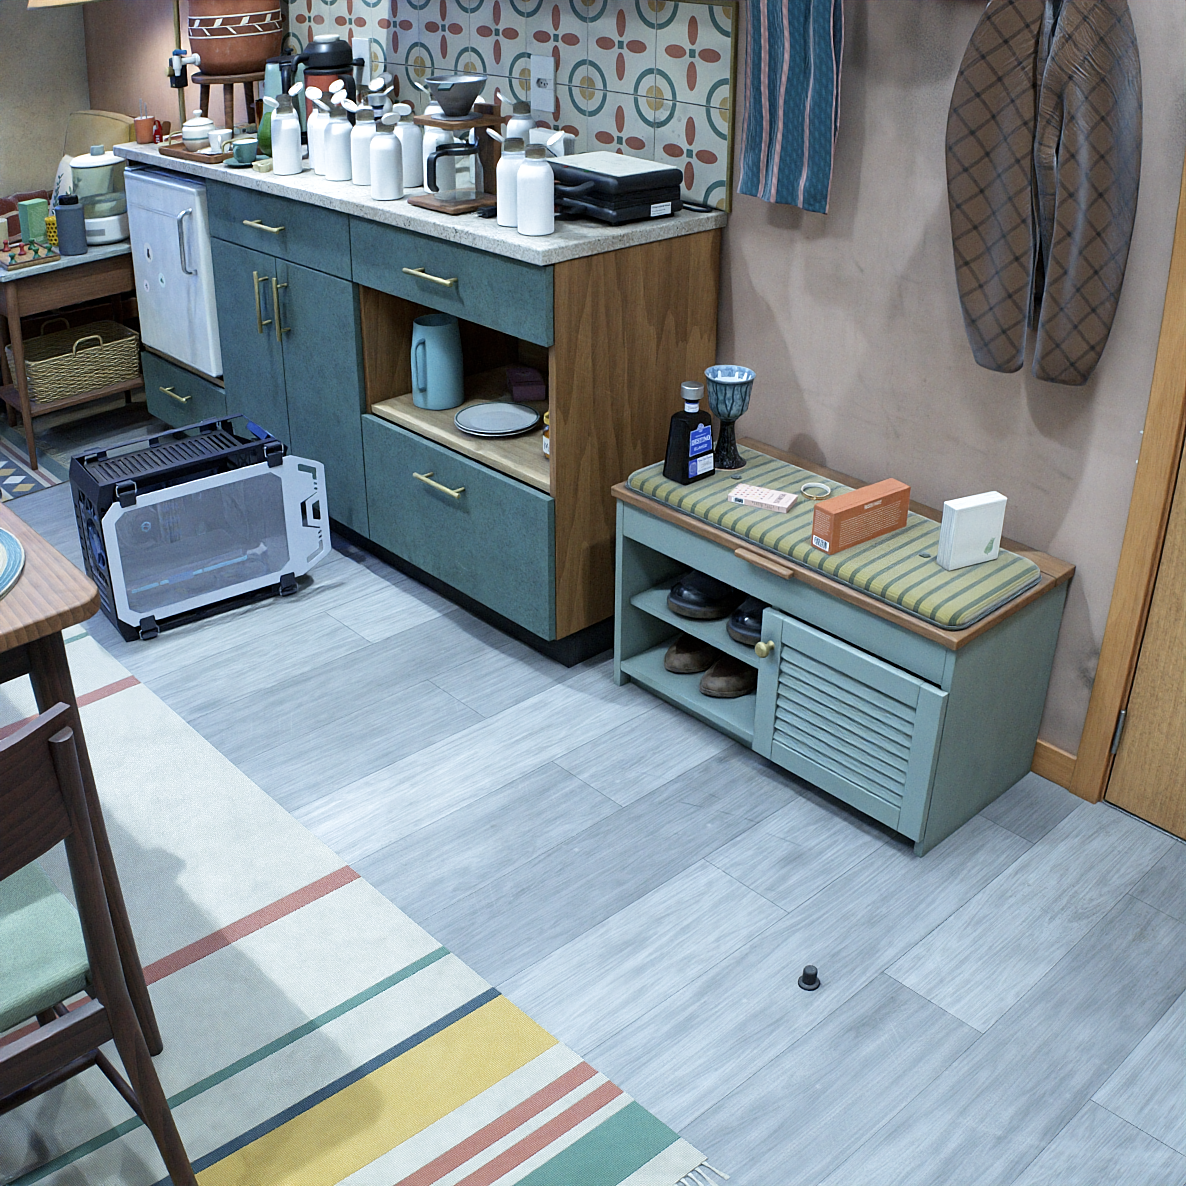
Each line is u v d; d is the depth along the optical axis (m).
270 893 2.155
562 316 2.386
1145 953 2.033
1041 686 2.350
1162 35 1.806
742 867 2.236
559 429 2.487
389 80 3.136
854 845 2.286
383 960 2.028
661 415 2.667
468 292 2.502
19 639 1.419
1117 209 1.890
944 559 2.166
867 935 2.089
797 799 2.400
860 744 2.255
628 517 2.527
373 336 2.863
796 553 2.242
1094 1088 1.793
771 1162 1.702
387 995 1.963
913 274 2.311
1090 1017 1.916
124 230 3.626
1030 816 2.351
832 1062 1.857
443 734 2.569
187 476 2.828
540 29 2.756
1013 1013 1.931
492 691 2.702
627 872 2.224
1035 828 2.320
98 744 2.510
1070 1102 1.773
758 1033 1.909
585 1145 1.724
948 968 2.020
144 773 2.433
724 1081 1.829
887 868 2.232
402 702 2.663
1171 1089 1.781
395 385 2.955
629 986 1.993
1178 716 2.203
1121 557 2.173
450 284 2.483
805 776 2.376
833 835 2.310
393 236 2.619
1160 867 2.218
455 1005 1.949
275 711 2.629
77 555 3.213
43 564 1.540
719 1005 1.959
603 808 2.375
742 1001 1.966
